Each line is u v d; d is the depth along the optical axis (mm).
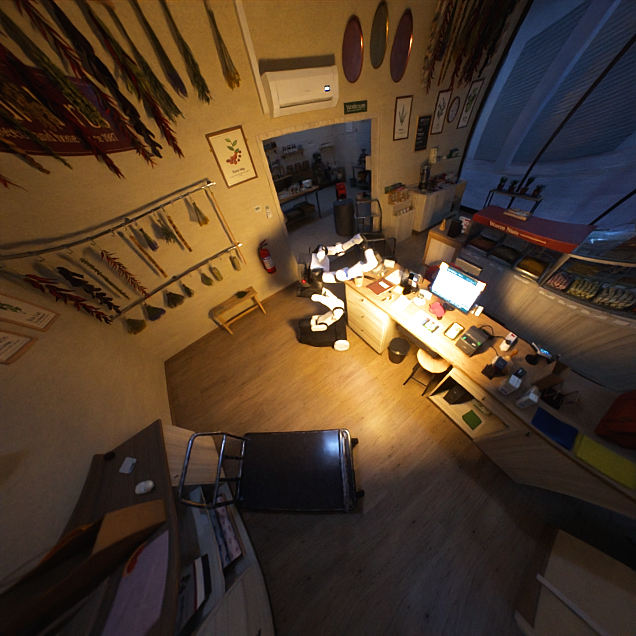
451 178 3895
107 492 1072
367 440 1871
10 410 1025
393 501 1515
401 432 1863
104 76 1187
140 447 1232
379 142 2614
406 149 2965
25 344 1211
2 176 1180
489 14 2370
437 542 1282
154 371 2441
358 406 2093
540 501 1320
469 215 4439
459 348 1331
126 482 1093
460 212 4587
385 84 2117
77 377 1358
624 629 921
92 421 1282
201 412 2292
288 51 1525
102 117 1194
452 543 1264
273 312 3192
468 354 1268
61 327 1461
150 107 1304
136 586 818
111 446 1304
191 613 907
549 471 1021
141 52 1207
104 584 837
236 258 2461
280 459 1622
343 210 3921
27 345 1212
